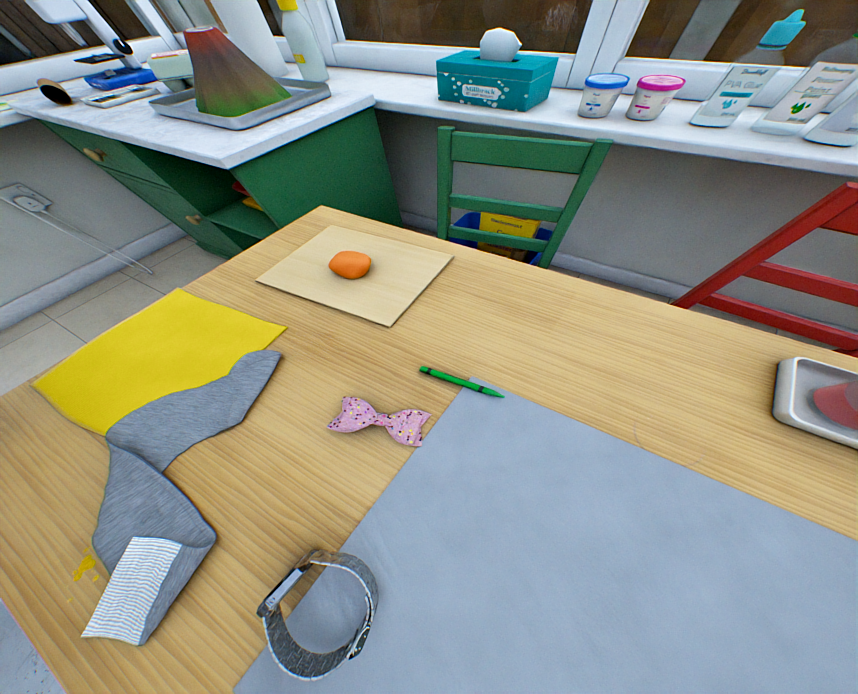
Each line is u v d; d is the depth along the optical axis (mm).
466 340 306
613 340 297
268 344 312
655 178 692
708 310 950
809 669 163
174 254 1253
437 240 406
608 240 909
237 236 951
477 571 195
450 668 170
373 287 350
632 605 182
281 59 791
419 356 297
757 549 195
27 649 252
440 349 300
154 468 237
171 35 1000
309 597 191
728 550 195
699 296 506
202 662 176
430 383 278
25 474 246
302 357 302
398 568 197
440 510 216
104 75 732
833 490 213
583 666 168
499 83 551
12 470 248
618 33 534
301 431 257
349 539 208
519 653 172
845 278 699
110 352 315
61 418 274
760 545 196
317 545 208
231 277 380
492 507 216
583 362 284
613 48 554
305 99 587
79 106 668
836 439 226
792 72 493
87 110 648
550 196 863
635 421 249
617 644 172
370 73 787
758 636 172
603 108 523
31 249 996
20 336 1018
